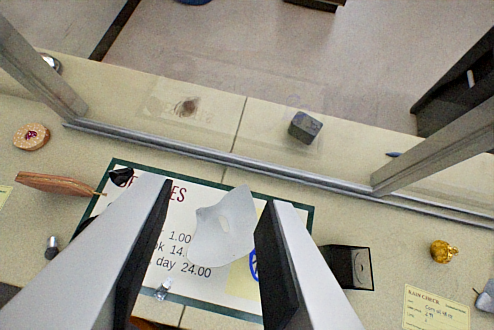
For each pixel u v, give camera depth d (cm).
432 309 48.7
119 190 53.3
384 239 53.5
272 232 5.9
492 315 49.1
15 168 53.5
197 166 56.9
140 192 5.4
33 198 51.3
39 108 59.7
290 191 56.2
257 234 7.1
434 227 55.4
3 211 49.9
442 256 49.6
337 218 54.5
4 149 55.0
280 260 5.1
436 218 56.3
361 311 47.6
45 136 55.7
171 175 55.5
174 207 52.7
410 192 58.3
